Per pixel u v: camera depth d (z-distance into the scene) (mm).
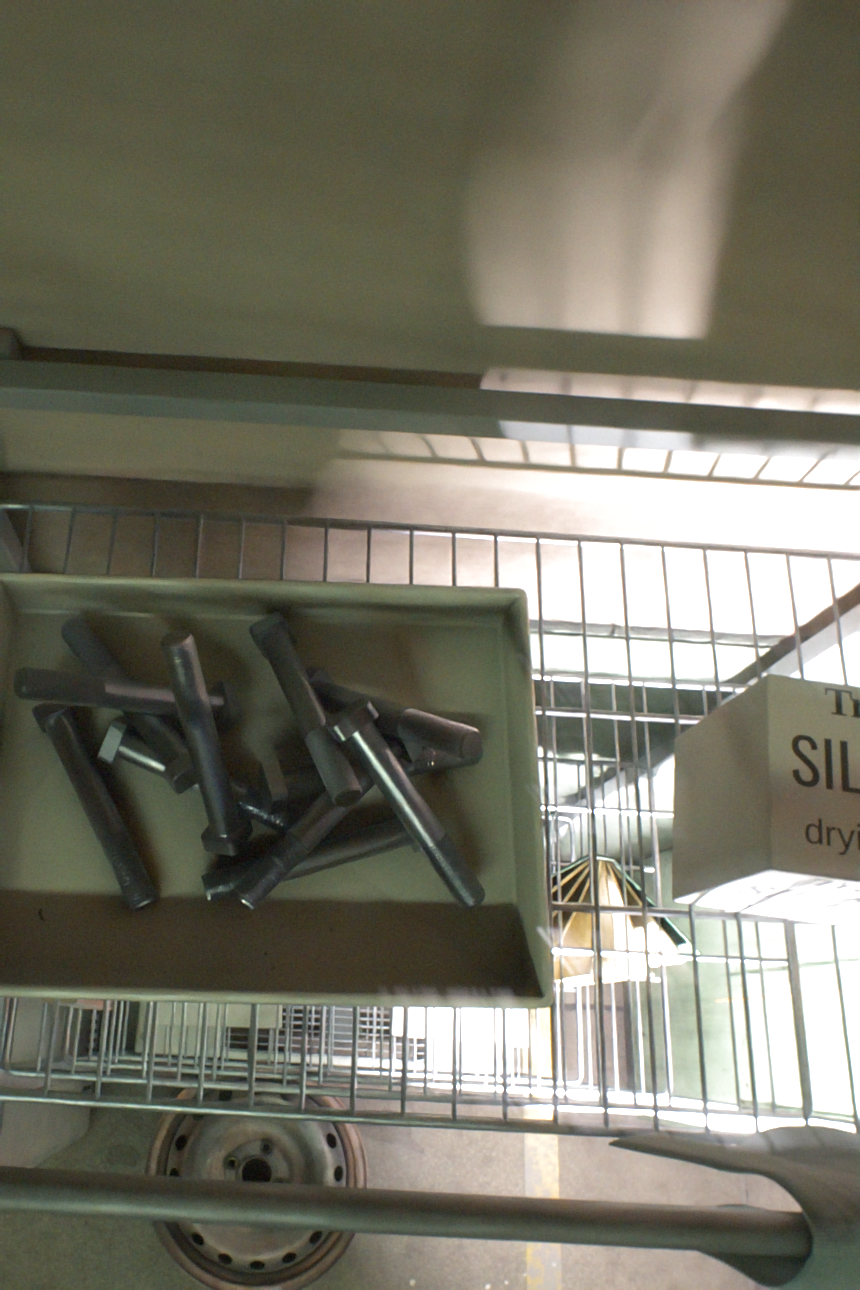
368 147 434
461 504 717
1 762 604
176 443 662
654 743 1235
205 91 412
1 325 560
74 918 576
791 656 885
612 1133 549
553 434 562
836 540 733
